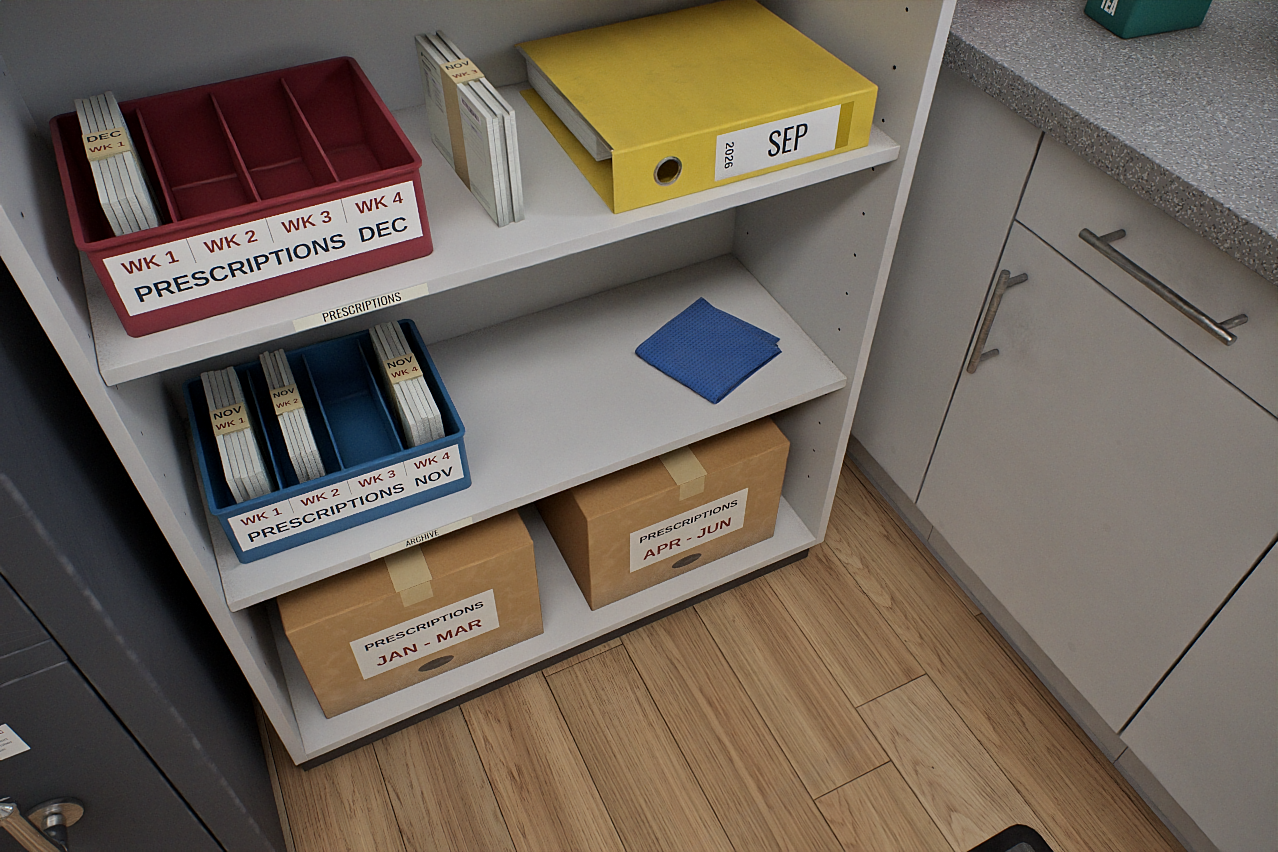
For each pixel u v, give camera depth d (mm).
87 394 859
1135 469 1176
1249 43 1140
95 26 981
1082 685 1398
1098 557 1283
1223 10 1198
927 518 1620
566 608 1562
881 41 1099
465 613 1400
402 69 1147
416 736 1520
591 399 1363
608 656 1616
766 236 1476
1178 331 1059
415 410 1170
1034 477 1345
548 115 1164
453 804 1448
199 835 1152
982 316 1335
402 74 1151
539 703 1558
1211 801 1245
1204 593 1144
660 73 1103
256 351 1317
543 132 1142
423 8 1111
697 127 1013
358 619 1302
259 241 883
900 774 1483
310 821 1432
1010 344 1302
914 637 1643
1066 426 1257
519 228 1013
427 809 1443
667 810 1443
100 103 929
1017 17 1189
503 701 1561
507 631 1480
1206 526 1109
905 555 1758
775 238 1454
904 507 1797
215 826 1152
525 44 1162
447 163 1096
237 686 1412
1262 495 1031
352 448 1294
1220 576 1115
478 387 1379
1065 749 1511
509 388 1377
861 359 1357
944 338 1425
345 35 1093
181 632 1146
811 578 1722
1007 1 1219
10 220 737
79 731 937
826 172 1099
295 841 1413
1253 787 1175
